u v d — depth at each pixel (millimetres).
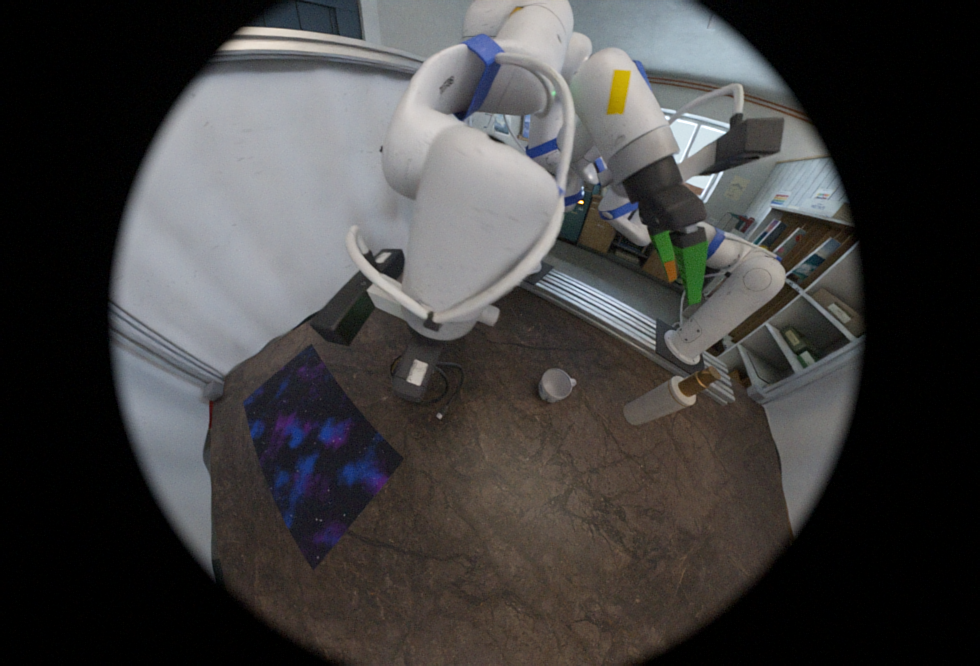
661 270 2078
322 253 431
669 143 98
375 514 194
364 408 316
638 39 697
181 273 168
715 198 1435
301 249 381
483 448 285
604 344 459
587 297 550
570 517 203
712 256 265
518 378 387
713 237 251
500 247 79
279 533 135
